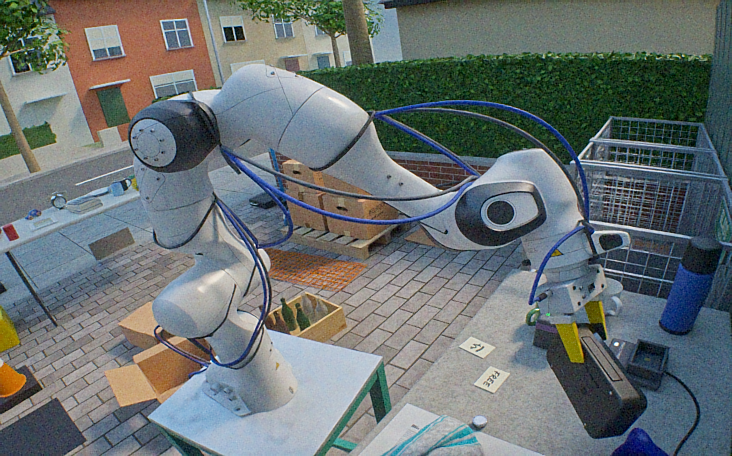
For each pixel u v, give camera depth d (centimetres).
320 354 93.8
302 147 45.3
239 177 535.4
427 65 301.5
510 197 45.4
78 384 182.5
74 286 288.6
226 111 45.4
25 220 246.6
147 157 44.4
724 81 144.8
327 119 43.9
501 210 45.3
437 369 81.2
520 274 111.0
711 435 53.5
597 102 245.5
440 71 300.9
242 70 44.5
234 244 65.3
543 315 79.9
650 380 66.5
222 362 73.8
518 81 268.1
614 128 245.5
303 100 43.6
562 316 47.8
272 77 44.1
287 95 43.5
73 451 141.3
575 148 270.9
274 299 246.5
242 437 71.8
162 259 318.3
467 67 286.6
